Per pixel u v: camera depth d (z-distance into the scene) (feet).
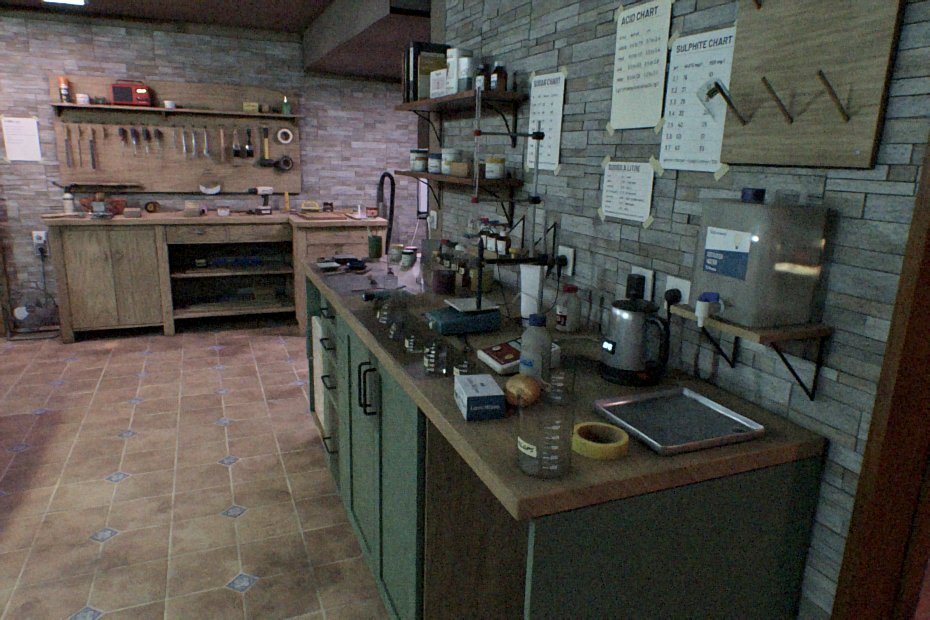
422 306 6.799
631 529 3.386
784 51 3.909
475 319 5.782
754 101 4.143
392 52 13.390
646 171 5.254
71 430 10.248
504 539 5.124
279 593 6.643
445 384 4.526
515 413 4.055
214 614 6.317
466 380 4.150
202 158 16.375
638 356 4.547
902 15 3.308
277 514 8.075
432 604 4.999
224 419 10.836
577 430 3.643
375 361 5.630
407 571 5.238
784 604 4.096
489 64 7.250
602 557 3.352
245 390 12.156
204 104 16.094
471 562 5.049
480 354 5.026
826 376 3.863
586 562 3.315
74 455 9.433
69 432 10.176
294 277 17.018
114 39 15.128
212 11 14.304
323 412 9.332
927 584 7.101
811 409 3.985
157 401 11.510
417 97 8.937
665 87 5.010
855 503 3.707
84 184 15.224
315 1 13.032
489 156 8.096
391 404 5.342
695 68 4.664
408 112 18.283
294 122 16.936
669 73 4.921
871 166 3.476
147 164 15.924
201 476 8.945
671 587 3.625
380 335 5.682
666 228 5.113
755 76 4.122
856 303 3.650
